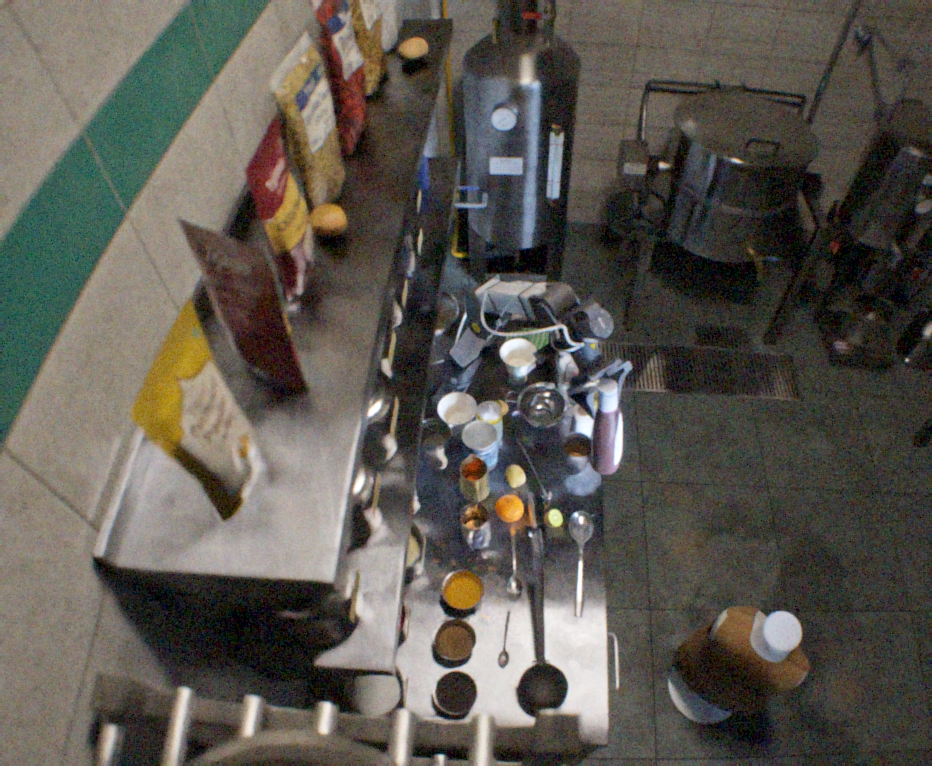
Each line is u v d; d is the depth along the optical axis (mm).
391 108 997
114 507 592
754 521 2537
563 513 1601
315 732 517
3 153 419
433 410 1754
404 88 1034
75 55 481
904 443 2726
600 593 1500
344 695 1386
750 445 2714
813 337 3032
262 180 627
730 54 2392
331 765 507
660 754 2110
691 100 2338
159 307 675
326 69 793
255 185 613
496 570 1529
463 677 1391
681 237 2587
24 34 428
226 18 735
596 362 1245
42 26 444
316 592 631
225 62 750
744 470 2653
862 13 2190
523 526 1584
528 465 1668
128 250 600
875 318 2892
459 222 3321
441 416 1614
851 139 2673
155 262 655
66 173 489
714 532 2515
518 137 2291
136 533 612
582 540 1557
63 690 527
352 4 870
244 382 703
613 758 2107
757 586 2402
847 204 2601
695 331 3030
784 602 2368
